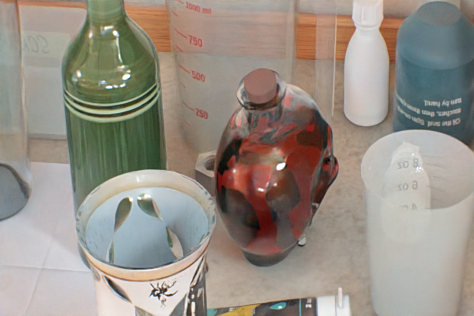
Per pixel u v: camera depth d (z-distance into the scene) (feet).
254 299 3.233
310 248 3.370
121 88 3.056
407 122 3.621
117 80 3.052
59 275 3.317
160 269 2.574
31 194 3.570
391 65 3.995
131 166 3.153
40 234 3.441
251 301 3.228
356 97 3.718
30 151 3.729
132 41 3.084
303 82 3.943
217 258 3.353
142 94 3.092
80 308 3.223
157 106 3.156
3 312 3.222
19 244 3.414
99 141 3.114
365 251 3.354
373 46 3.661
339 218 3.456
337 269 3.306
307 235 3.409
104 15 3.046
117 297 2.645
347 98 3.749
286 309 3.084
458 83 3.533
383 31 3.956
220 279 3.293
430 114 3.569
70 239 3.422
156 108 3.152
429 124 3.584
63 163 3.680
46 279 3.307
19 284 3.297
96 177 3.164
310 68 3.998
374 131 3.743
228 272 3.312
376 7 3.611
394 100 3.679
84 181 3.191
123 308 2.655
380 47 3.671
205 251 2.660
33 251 3.391
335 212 3.476
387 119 3.784
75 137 3.149
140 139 3.135
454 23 3.516
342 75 3.964
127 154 3.134
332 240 3.391
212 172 3.529
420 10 3.571
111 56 3.055
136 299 2.629
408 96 3.584
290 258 3.344
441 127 3.584
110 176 3.155
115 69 3.052
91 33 3.068
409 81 3.561
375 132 3.739
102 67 3.051
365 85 3.690
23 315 3.211
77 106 3.098
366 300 3.217
